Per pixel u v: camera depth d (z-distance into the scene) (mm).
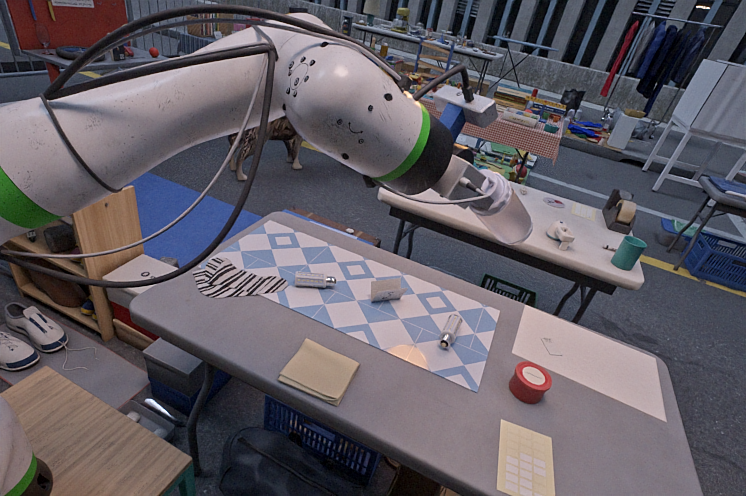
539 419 846
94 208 1440
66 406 899
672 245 3330
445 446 760
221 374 1574
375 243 2365
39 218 458
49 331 1613
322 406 787
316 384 817
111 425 881
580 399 910
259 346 883
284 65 421
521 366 895
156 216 2534
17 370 1526
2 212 431
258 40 459
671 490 765
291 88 401
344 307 1030
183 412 1495
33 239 1649
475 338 1016
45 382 938
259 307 982
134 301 930
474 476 721
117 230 1560
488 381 909
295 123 409
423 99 3109
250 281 1045
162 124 455
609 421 873
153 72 413
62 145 423
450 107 517
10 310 1674
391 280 1075
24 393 909
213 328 903
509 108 3099
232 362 838
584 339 1081
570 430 836
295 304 1009
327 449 1477
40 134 417
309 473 1229
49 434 846
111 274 1563
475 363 945
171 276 449
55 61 2749
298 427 1409
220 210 2719
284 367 839
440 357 943
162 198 2723
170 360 1384
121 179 474
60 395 918
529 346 1022
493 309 1125
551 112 3291
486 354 976
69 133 424
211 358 859
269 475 1190
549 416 857
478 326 1055
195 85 451
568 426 844
